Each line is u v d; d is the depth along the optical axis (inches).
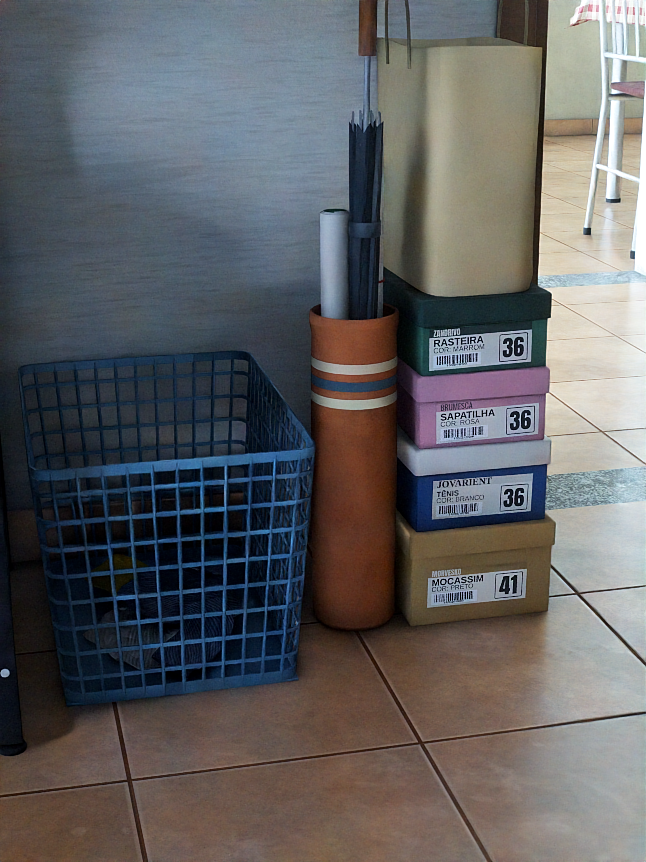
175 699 64.77
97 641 63.17
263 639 65.18
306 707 64.03
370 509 69.25
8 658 58.82
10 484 78.62
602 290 145.57
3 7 70.91
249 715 63.36
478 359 68.87
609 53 166.47
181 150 75.19
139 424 77.68
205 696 65.03
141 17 72.63
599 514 86.30
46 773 58.79
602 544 81.83
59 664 64.15
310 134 76.54
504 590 72.45
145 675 64.50
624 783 57.82
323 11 74.68
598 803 56.45
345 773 58.74
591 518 85.68
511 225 67.48
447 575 71.40
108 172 74.66
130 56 73.10
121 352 77.80
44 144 73.45
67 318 76.53
